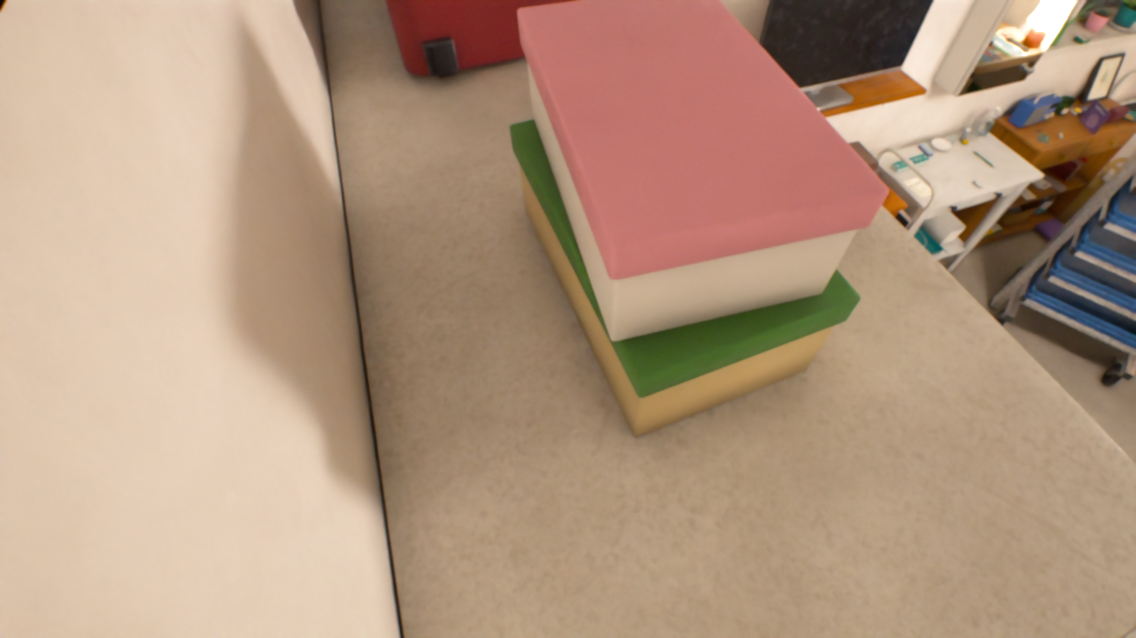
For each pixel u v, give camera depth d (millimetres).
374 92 779
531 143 520
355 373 474
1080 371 2859
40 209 159
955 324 531
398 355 513
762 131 357
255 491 240
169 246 228
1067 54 2675
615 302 346
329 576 291
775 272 367
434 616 384
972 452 453
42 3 181
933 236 3141
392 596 390
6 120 153
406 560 406
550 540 414
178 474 189
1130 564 400
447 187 655
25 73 166
